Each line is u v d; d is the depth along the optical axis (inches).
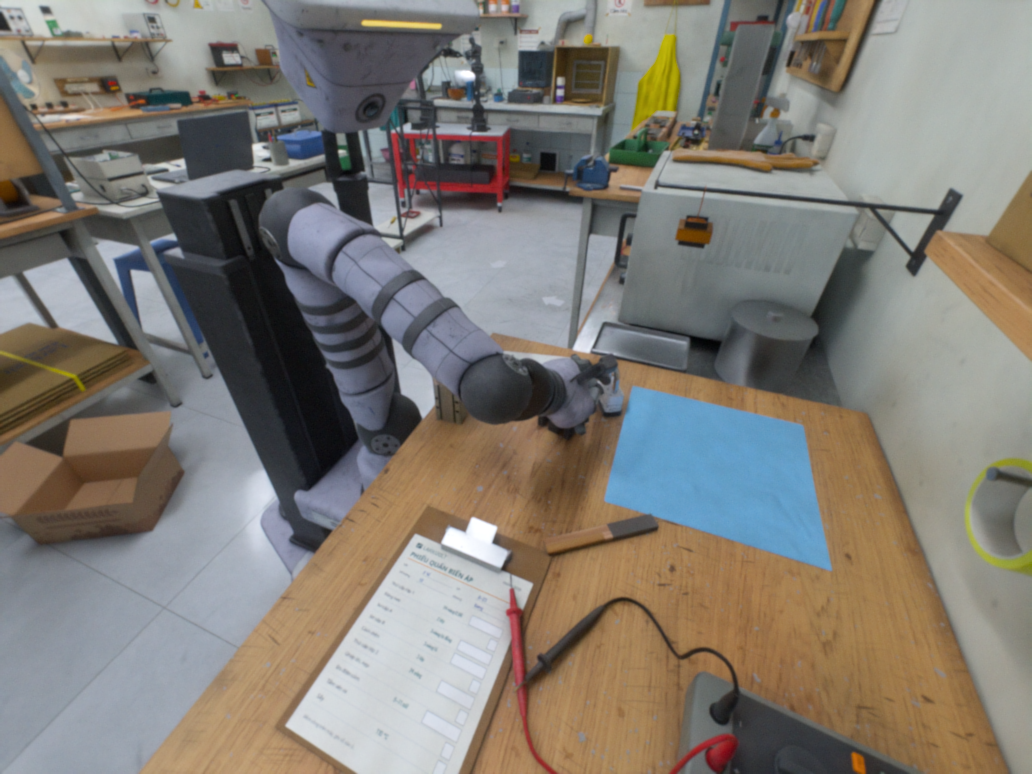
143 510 52.72
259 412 31.56
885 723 15.10
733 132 58.92
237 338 27.52
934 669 16.42
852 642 17.15
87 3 135.77
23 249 52.67
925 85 31.16
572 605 18.20
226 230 24.40
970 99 25.38
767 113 108.54
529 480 23.41
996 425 18.12
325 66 21.07
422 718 15.00
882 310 29.62
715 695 14.48
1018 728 14.39
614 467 24.13
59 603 47.00
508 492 22.77
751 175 37.22
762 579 19.15
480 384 17.28
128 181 64.57
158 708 39.66
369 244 19.01
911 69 34.02
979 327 20.39
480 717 15.05
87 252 56.76
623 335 38.72
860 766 12.98
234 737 14.66
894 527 21.28
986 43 25.13
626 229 58.78
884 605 18.29
